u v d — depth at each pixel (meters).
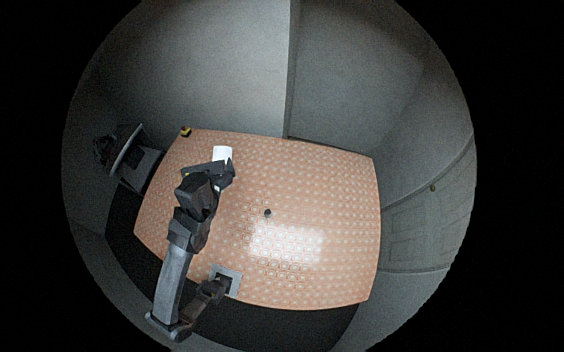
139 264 0.832
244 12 0.275
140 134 1.632
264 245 0.504
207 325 0.533
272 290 0.386
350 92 1.105
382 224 1.151
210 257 0.463
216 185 0.314
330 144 1.901
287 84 0.660
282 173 0.692
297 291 0.377
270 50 0.457
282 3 0.217
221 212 0.583
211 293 0.261
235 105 0.818
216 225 0.548
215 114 0.929
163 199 0.604
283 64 0.513
